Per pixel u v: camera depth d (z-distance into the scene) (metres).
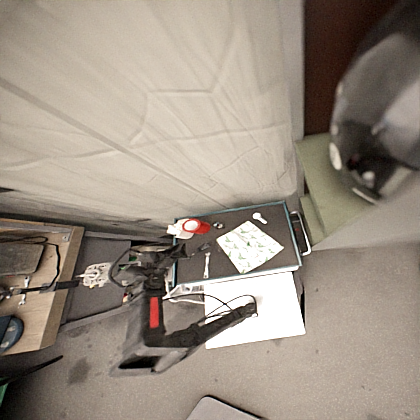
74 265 0.689
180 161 0.479
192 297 1.381
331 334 1.229
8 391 1.205
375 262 1.408
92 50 0.221
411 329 1.214
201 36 0.223
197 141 0.409
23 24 0.197
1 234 0.663
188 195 0.693
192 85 0.286
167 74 0.262
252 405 1.102
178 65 0.255
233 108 0.335
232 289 0.703
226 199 0.798
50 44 0.215
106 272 0.588
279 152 0.505
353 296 1.318
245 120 0.368
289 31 0.186
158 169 0.490
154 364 0.304
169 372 1.195
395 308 1.270
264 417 1.077
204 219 0.756
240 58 0.255
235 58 0.254
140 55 0.233
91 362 1.245
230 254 0.682
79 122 0.312
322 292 1.341
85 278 0.584
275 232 0.713
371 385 1.108
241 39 0.234
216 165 0.523
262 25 0.227
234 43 0.237
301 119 0.312
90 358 1.255
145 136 0.375
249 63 0.264
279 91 0.324
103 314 0.756
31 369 1.121
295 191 0.845
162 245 1.385
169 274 0.830
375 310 1.273
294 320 0.647
